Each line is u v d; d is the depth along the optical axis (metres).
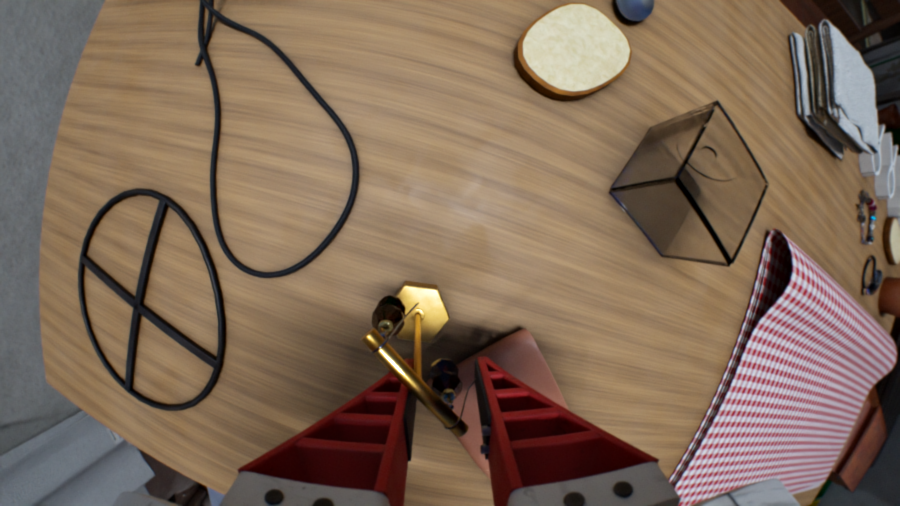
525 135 0.211
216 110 0.193
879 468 0.613
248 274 0.214
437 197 0.214
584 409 0.239
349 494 0.056
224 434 0.228
